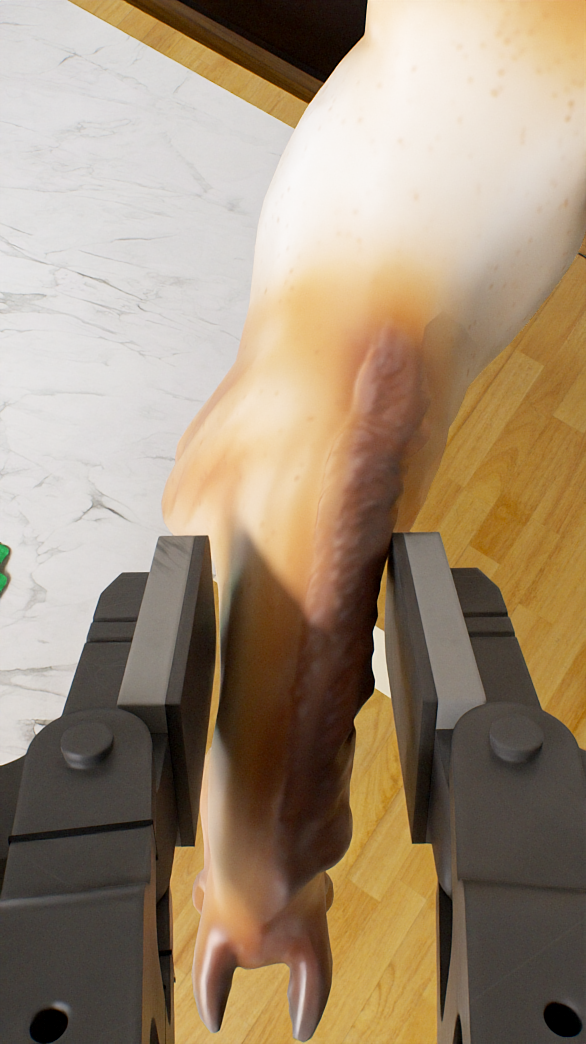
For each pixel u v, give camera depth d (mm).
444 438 133
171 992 86
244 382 135
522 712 90
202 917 120
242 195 578
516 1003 59
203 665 116
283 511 122
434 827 97
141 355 549
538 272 138
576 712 487
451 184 125
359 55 131
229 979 118
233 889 114
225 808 113
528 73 120
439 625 104
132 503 523
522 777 82
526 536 514
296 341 130
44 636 503
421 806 101
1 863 81
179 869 469
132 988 60
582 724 485
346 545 115
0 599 509
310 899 116
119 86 603
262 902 112
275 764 111
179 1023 449
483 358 145
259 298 142
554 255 138
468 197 126
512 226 130
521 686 101
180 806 101
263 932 114
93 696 100
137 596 117
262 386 131
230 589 128
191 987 454
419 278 128
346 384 125
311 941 117
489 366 543
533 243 133
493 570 509
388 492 120
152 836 79
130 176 584
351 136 128
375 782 479
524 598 504
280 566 119
